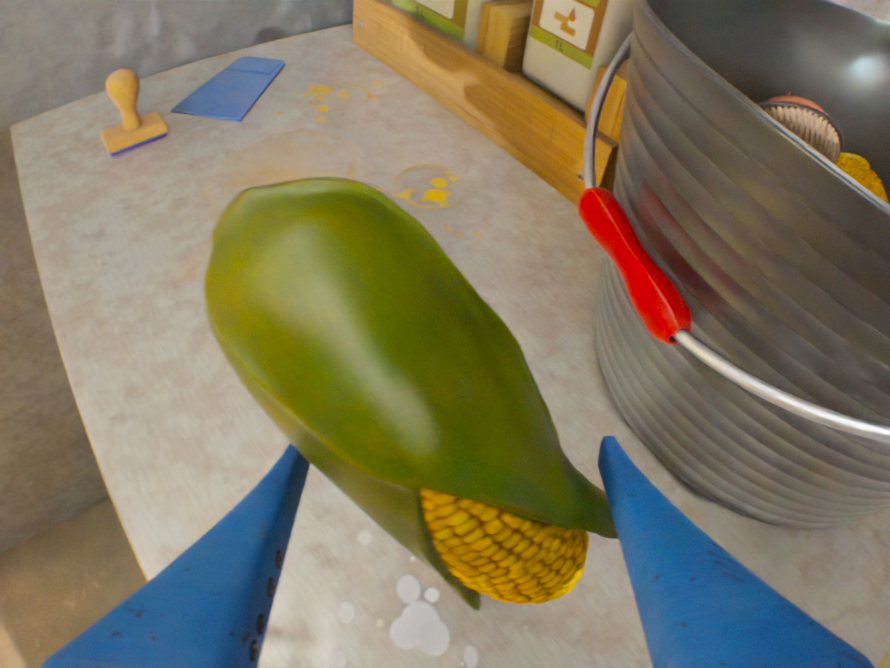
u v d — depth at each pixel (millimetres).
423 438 122
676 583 109
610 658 271
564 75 478
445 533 134
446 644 270
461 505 131
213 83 590
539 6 462
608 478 150
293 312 114
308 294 114
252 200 124
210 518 298
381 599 282
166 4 626
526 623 281
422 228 130
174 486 307
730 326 234
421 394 120
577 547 154
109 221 440
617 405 374
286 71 623
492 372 133
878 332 177
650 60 228
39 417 910
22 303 759
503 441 131
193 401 344
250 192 124
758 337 223
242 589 110
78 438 1006
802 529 324
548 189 517
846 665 85
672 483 340
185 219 448
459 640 272
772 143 172
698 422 288
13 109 581
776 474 269
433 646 268
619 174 306
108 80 456
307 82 608
